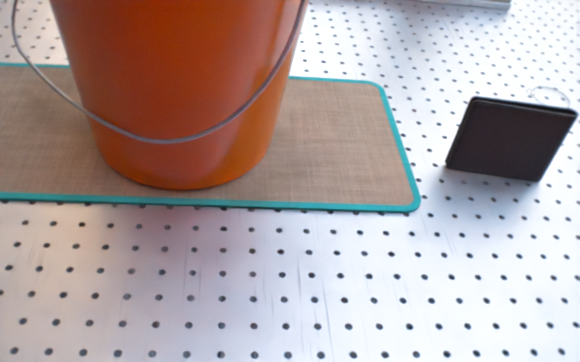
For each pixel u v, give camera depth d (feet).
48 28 2.307
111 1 1.146
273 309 1.401
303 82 2.166
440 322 1.421
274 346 1.324
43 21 2.348
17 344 1.254
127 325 1.323
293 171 1.776
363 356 1.328
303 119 1.987
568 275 1.583
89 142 1.780
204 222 1.592
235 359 1.289
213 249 1.523
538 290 1.530
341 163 1.830
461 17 2.802
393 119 2.045
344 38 2.491
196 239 1.543
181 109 1.380
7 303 1.329
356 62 2.343
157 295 1.400
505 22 2.823
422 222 1.682
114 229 1.538
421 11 2.798
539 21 2.887
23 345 1.254
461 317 1.439
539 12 2.978
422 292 1.487
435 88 2.259
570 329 1.442
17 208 1.557
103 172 1.685
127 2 1.139
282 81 1.546
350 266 1.528
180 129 1.436
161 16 1.160
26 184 1.615
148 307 1.367
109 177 1.672
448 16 2.792
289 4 1.295
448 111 2.144
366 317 1.411
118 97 1.377
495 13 2.892
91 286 1.393
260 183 1.720
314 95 2.107
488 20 2.815
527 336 1.414
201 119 1.421
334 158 1.845
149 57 1.249
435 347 1.365
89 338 1.287
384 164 1.849
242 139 1.563
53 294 1.363
